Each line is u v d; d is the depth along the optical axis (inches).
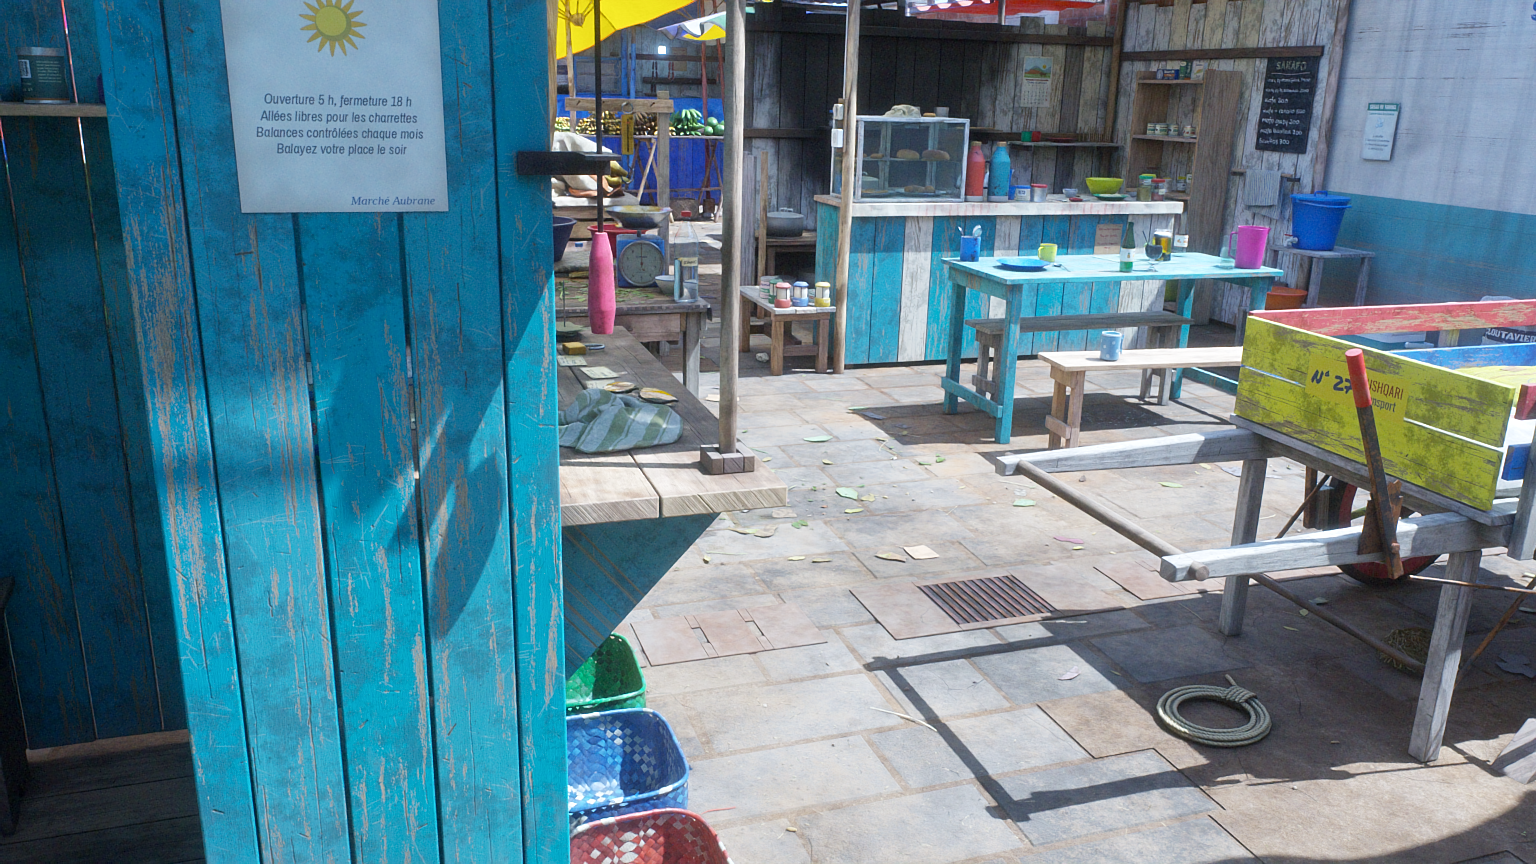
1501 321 132.11
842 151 227.23
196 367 49.04
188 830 90.03
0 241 87.14
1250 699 112.91
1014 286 188.00
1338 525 136.71
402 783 57.35
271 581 52.56
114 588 96.63
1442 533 96.59
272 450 50.99
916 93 318.84
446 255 51.07
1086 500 101.88
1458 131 233.75
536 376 53.81
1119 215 255.41
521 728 58.60
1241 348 194.12
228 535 51.40
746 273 297.92
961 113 324.72
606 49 597.57
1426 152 241.16
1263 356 118.44
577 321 147.99
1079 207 250.18
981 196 245.63
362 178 49.04
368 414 51.87
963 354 252.57
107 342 91.40
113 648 97.94
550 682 58.38
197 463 50.12
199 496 50.52
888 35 310.69
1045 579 140.99
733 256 61.24
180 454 49.80
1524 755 103.10
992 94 326.12
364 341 50.95
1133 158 314.75
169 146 46.45
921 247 242.26
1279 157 278.19
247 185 47.71
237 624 52.61
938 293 246.51
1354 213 259.81
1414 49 242.26
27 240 87.68
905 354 248.03
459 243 51.10
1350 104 258.99
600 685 110.77
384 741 56.43
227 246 48.16
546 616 57.31
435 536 54.43
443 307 51.65
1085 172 342.47
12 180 86.30
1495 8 224.35
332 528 52.77
